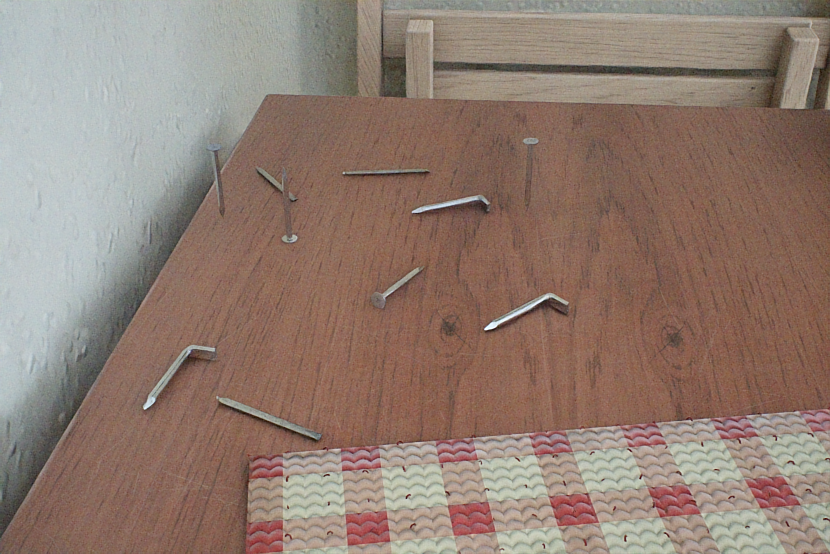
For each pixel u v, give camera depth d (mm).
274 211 528
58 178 435
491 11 896
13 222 396
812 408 385
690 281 465
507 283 465
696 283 463
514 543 321
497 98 900
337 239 502
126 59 506
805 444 360
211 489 350
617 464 352
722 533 324
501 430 376
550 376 404
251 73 754
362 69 908
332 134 613
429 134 612
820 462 352
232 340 428
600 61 871
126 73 507
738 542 321
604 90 886
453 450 359
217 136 672
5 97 386
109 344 500
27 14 400
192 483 353
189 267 480
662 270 473
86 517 340
